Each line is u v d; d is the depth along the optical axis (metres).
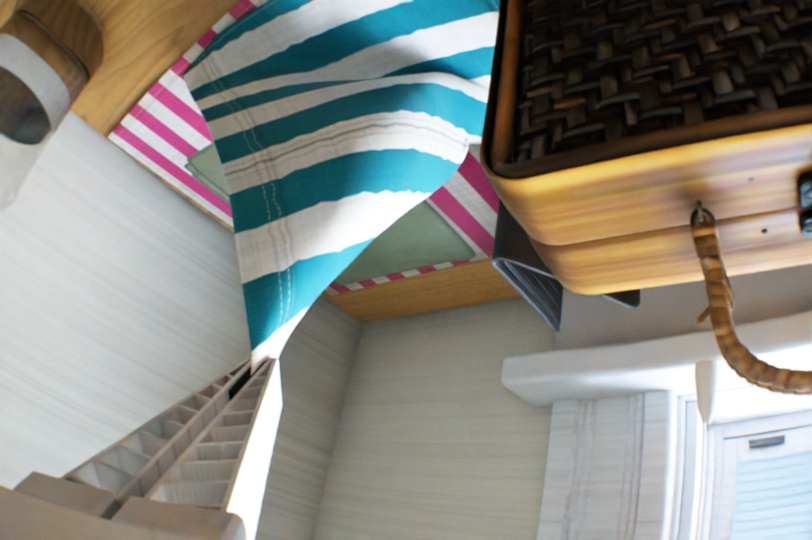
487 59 0.302
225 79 0.313
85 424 0.413
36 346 0.388
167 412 0.146
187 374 0.509
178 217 0.529
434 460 0.548
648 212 0.154
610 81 0.160
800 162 0.118
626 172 0.142
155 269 0.500
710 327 0.415
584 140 0.155
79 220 0.440
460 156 0.320
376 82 0.285
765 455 0.454
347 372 0.688
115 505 0.095
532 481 0.469
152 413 0.470
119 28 0.324
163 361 0.491
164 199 0.518
